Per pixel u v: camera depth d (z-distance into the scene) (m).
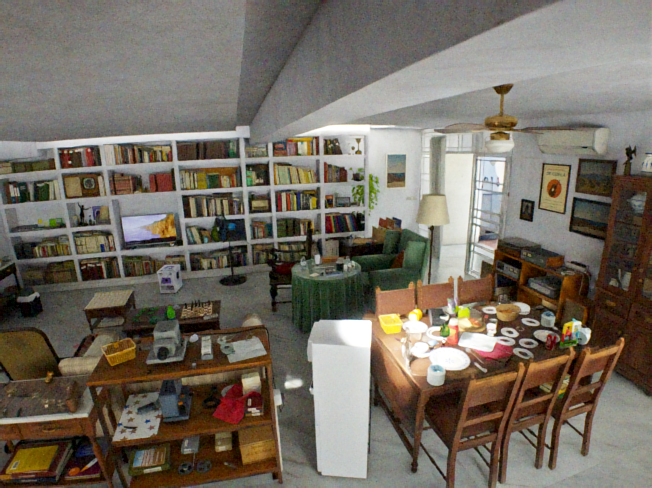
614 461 2.210
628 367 2.978
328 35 0.913
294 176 6.147
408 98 0.867
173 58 1.146
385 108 1.086
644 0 0.236
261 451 2.224
